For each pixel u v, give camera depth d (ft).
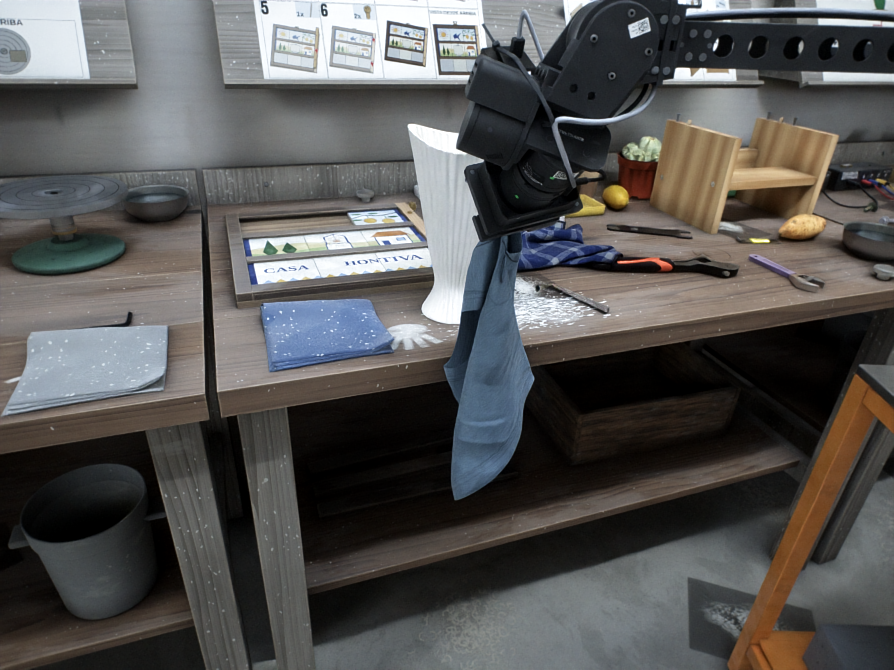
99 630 3.109
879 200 4.869
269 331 2.535
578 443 4.278
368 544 3.669
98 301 2.753
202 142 3.921
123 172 3.804
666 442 4.574
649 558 4.907
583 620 4.387
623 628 4.344
